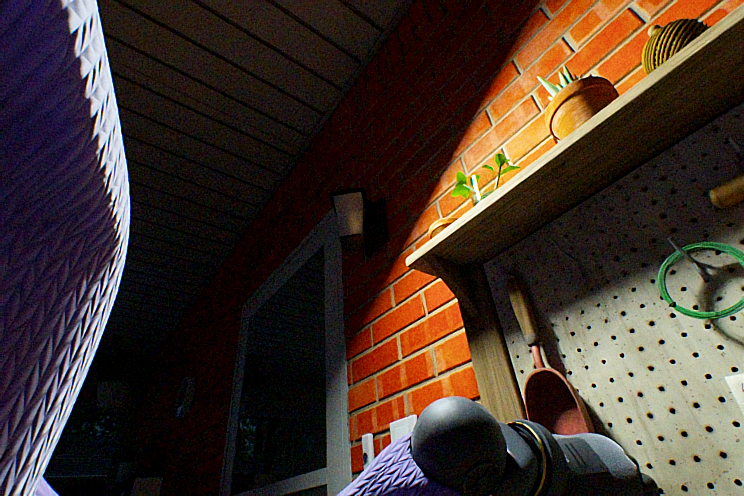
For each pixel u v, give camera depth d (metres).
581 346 0.550
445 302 0.847
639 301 0.507
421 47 1.290
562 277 0.603
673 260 0.470
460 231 0.655
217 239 2.480
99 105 0.113
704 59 0.433
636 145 0.531
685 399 0.440
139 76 1.571
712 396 0.423
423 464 0.272
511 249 0.698
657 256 0.506
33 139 0.104
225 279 2.502
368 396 0.964
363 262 1.182
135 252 2.509
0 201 0.113
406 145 1.181
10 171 0.109
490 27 1.010
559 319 0.587
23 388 0.113
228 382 1.852
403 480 0.265
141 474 2.240
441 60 1.157
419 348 0.869
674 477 0.428
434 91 1.138
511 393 0.603
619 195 0.570
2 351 0.109
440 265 0.702
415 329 0.898
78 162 0.113
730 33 0.410
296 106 1.755
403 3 1.445
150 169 1.969
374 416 0.923
